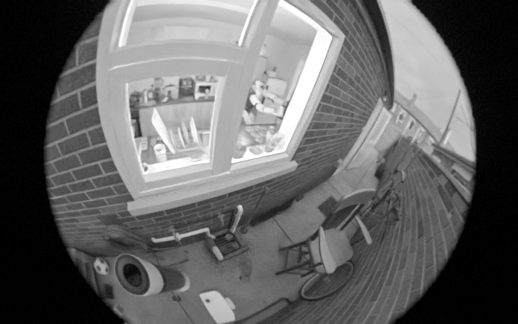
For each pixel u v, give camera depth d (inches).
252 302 32.55
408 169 56.21
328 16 14.58
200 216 36.73
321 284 37.75
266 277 44.37
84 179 8.32
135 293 6.17
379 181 136.31
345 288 22.99
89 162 8.71
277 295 37.00
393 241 24.39
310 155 51.19
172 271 26.41
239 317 24.59
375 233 43.97
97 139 8.92
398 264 12.72
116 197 15.43
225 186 30.46
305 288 40.65
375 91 55.15
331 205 88.88
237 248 48.88
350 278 26.11
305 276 44.07
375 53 30.97
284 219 72.57
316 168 67.76
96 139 8.77
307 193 93.00
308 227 71.24
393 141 208.26
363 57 29.00
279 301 32.29
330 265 22.83
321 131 43.49
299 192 80.59
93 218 11.32
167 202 22.62
